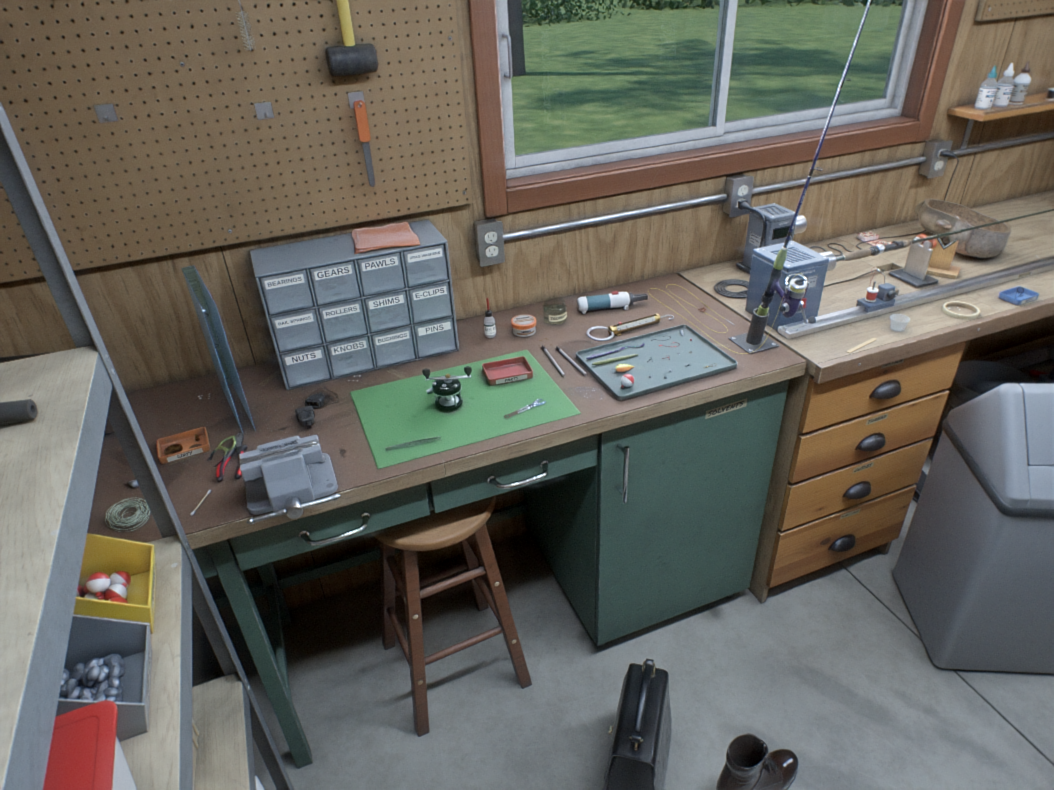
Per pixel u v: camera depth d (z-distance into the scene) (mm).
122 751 904
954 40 2137
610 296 1974
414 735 1911
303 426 1580
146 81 1415
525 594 2301
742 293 2034
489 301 1996
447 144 1704
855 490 2045
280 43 1469
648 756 1563
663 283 2128
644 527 1855
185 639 1073
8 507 729
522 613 2237
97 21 1339
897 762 1795
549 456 1606
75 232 1500
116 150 1454
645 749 1577
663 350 1786
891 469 2087
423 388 1686
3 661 570
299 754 1818
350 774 1829
